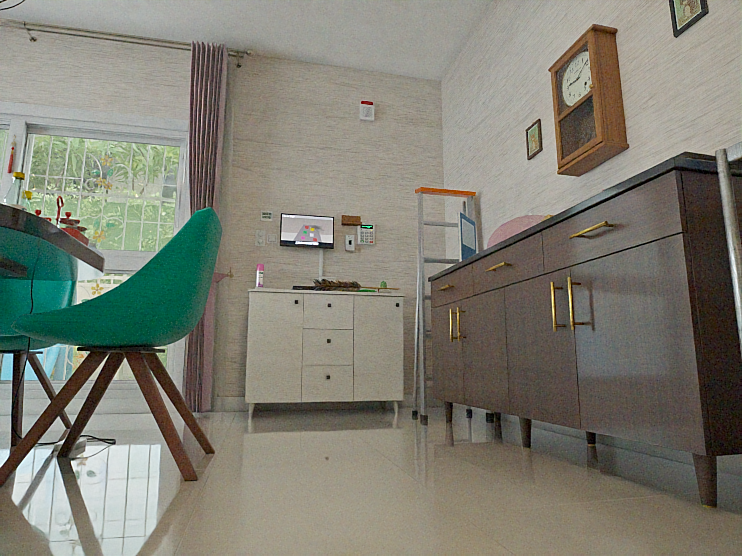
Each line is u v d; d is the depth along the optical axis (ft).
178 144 11.678
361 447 6.311
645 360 4.092
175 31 11.336
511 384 6.266
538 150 8.349
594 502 3.817
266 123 12.002
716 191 3.934
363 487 4.305
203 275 5.250
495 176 9.995
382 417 9.683
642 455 5.703
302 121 12.234
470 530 3.201
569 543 2.957
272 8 10.607
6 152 10.466
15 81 10.773
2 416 9.433
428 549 2.876
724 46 4.989
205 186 10.823
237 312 11.075
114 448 6.133
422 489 4.237
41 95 10.856
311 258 11.693
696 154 3.962
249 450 6.071
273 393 9.641
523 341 6.024
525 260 6.056
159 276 4.748
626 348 4.314
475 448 6.232
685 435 3.668
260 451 6.008
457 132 12.098
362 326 10.297
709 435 3.525
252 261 11.350
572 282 4.959
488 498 3.952
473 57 11.306
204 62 11.268
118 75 11.341
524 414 5.928
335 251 11.863
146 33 11.395
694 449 3.585
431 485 4.374
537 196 8.415
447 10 10.668
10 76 10.765
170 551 2.825
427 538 3.057
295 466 5.159
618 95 6.435
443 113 13.122
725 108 4.960
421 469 5.025
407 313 12.029
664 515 3.473
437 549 2.876
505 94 9.698
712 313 3.713
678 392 3.750
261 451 6.008
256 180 11.699
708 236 3.832
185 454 4.601
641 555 2.758
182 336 5.501
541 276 5.692
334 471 4.931
